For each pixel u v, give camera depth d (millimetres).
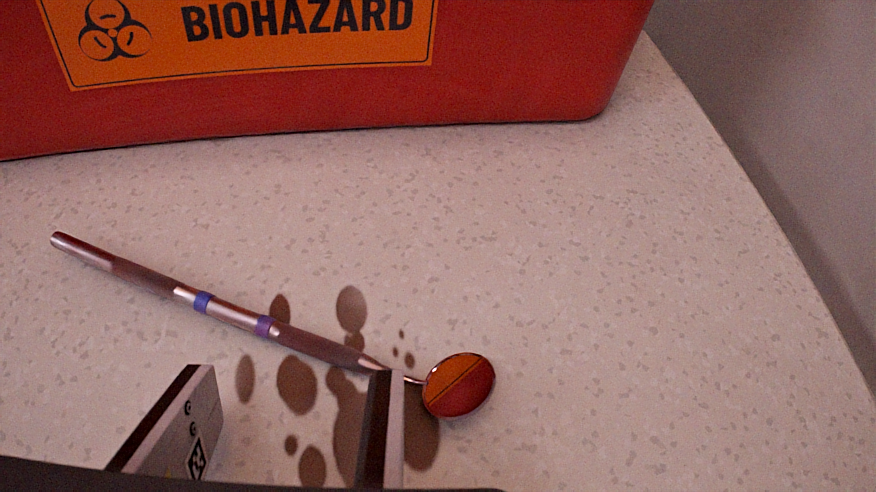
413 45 220
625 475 168
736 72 364
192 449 127
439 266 212
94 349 175
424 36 218
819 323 213
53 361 170
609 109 287
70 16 176
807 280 227
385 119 251
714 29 381
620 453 172
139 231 208
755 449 176
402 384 139
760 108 345
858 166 269
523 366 189
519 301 206
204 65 208
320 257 209
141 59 199
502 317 201
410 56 224
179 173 229
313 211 223
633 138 274
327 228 219
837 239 289
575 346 196
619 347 197
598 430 177
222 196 224
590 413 181
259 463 160
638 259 224
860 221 271
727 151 277
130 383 170
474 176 245
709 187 257
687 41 417
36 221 206
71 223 207
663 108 294
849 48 264
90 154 232
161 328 184
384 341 190
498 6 212
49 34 179
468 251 218
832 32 274
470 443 171
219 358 179
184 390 130
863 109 261
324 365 182
